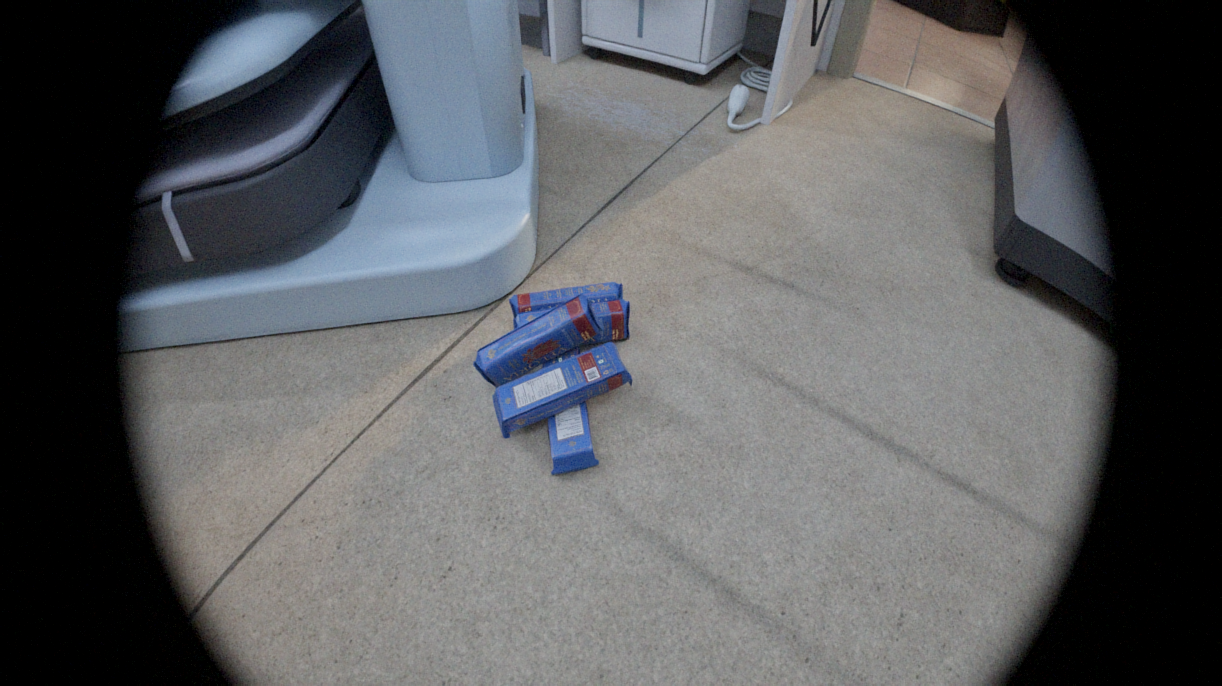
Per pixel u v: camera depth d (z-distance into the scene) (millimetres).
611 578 308
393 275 409
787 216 590
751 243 550
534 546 320
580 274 506
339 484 342
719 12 762
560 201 597
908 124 815
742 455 370
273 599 283
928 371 431
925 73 1042
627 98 818
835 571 312
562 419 361
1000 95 1015
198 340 420
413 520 328
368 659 267
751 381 418
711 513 339
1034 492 346
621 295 442
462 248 425
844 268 526
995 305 497
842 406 403
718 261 527
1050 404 406
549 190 613
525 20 971
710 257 531
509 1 441
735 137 730
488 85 427
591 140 708
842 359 438
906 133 787
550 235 550
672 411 396
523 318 416
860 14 856
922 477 358
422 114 433
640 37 842
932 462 367
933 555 317
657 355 435
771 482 356
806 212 598
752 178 649
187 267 405
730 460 367
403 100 422
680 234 558
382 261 412
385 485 344
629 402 400
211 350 422
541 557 316
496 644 279
